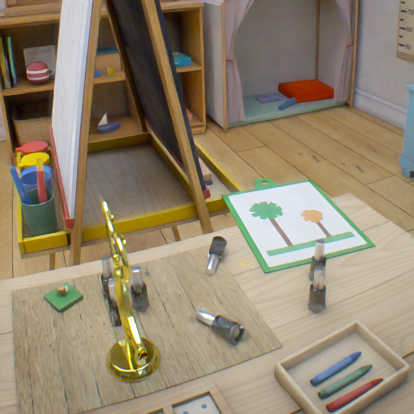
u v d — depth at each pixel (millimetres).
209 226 982
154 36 832
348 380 515
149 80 1118
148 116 1320
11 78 2388
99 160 1297
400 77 2571
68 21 1045
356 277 731
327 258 786
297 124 2718
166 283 738
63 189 960
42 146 1231
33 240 869
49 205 897
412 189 1910
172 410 487
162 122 1136
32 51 2379
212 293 711
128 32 1185
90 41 786
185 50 2777
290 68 3223
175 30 2815
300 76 3276
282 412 490
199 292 715
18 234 883
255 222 909
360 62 2897
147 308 679
